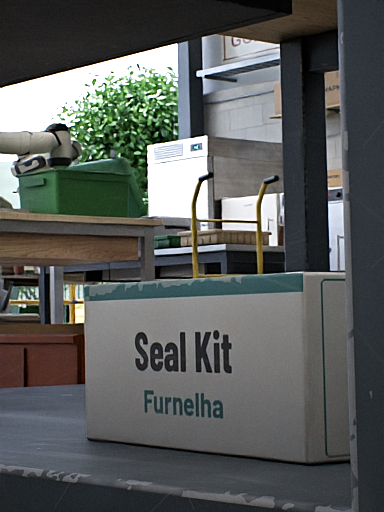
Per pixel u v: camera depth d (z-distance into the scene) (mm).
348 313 198
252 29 1648
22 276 10160
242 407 335
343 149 199
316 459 316
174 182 10836
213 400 345
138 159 38984
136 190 8240
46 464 329
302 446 316
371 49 195
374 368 193
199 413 350
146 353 371
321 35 1672
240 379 336
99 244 5603
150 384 369
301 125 1682
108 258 5628
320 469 307
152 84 38435
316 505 251
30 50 1170
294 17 1587
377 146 194
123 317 381
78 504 304
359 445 195
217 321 345
